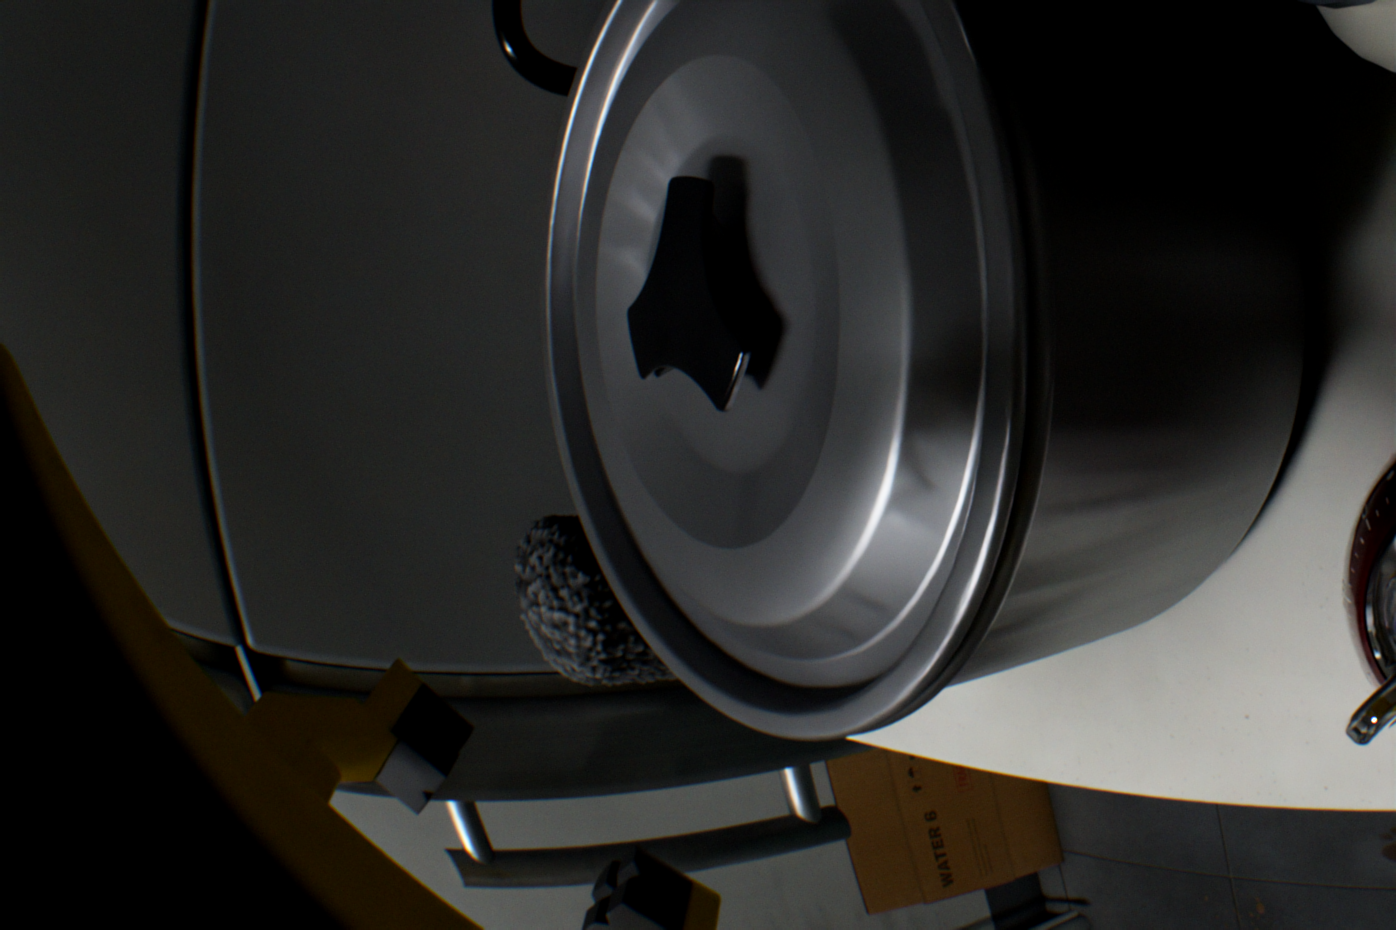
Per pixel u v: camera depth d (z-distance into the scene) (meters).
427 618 0.300
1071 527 0.190
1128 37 0.255
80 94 0.232
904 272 0.190
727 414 0.225
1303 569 0.251
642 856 0.103
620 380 0.247
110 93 0.248
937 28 0.196
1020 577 0.183
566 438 0.262
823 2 0.222
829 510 0.189
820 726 0.182
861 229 0.197
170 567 0.196
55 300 0.190
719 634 0.222
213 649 0.201
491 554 0.340
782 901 0.927
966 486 0.185
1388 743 0.226
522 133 0.427
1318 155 0.274
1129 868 1.170
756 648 0.212
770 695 0.204
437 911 0.054
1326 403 0.258
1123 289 0.203
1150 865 1.157
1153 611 0.245
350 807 0.542
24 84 0.199
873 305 0.192
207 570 0.215
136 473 0.202
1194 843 1.131
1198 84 0.263
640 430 0.239
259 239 0.301
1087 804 1.232
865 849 1.053
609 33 0.281
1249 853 1.086
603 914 0.091
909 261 0.191
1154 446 0.207
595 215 0.263
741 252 0.230
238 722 0.052
